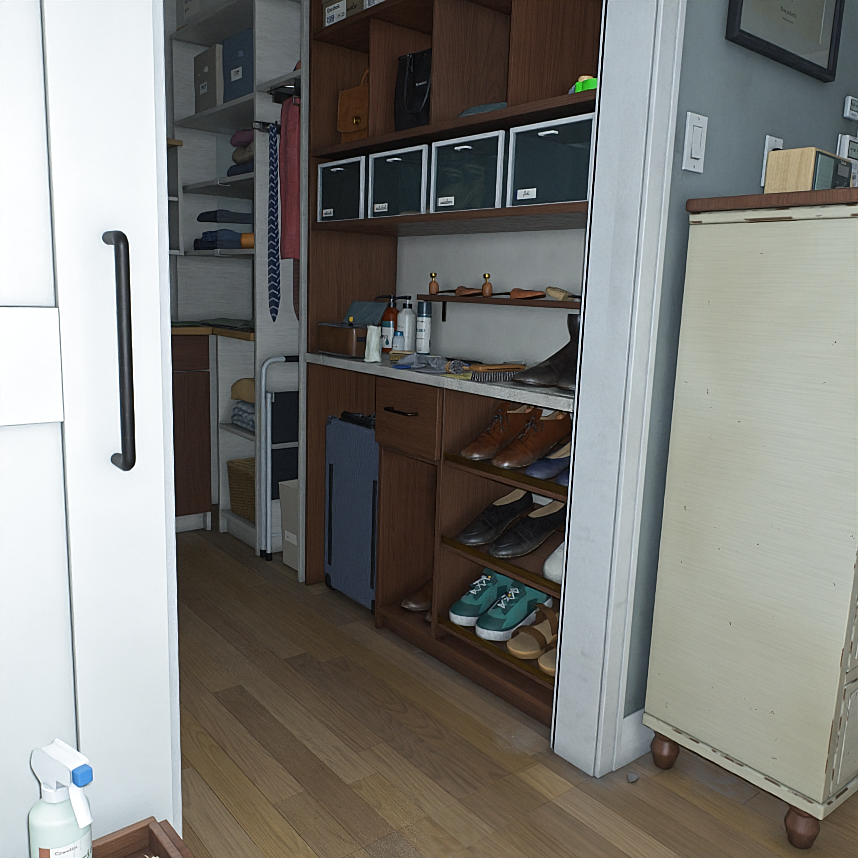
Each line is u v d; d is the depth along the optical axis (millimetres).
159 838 943
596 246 1666
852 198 1371
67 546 938
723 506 1641
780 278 1505
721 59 1667
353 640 2451
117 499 952
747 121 1765
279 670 2244
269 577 2947
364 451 2567
